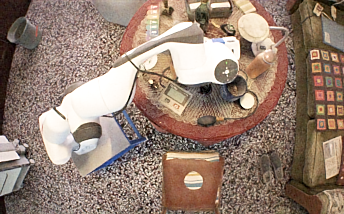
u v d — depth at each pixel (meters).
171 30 0.454
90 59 1.730
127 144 1.072
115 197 1.606
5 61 1.704
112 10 1.471
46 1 1.854
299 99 1.438
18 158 1.392
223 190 1.555
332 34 1.165
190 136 0.882
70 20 1.792
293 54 1.612
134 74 0.474
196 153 1.181
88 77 1.715
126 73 0.460
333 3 1.185
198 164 1.136
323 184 1.091
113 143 1.078
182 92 0.838
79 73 1.726
